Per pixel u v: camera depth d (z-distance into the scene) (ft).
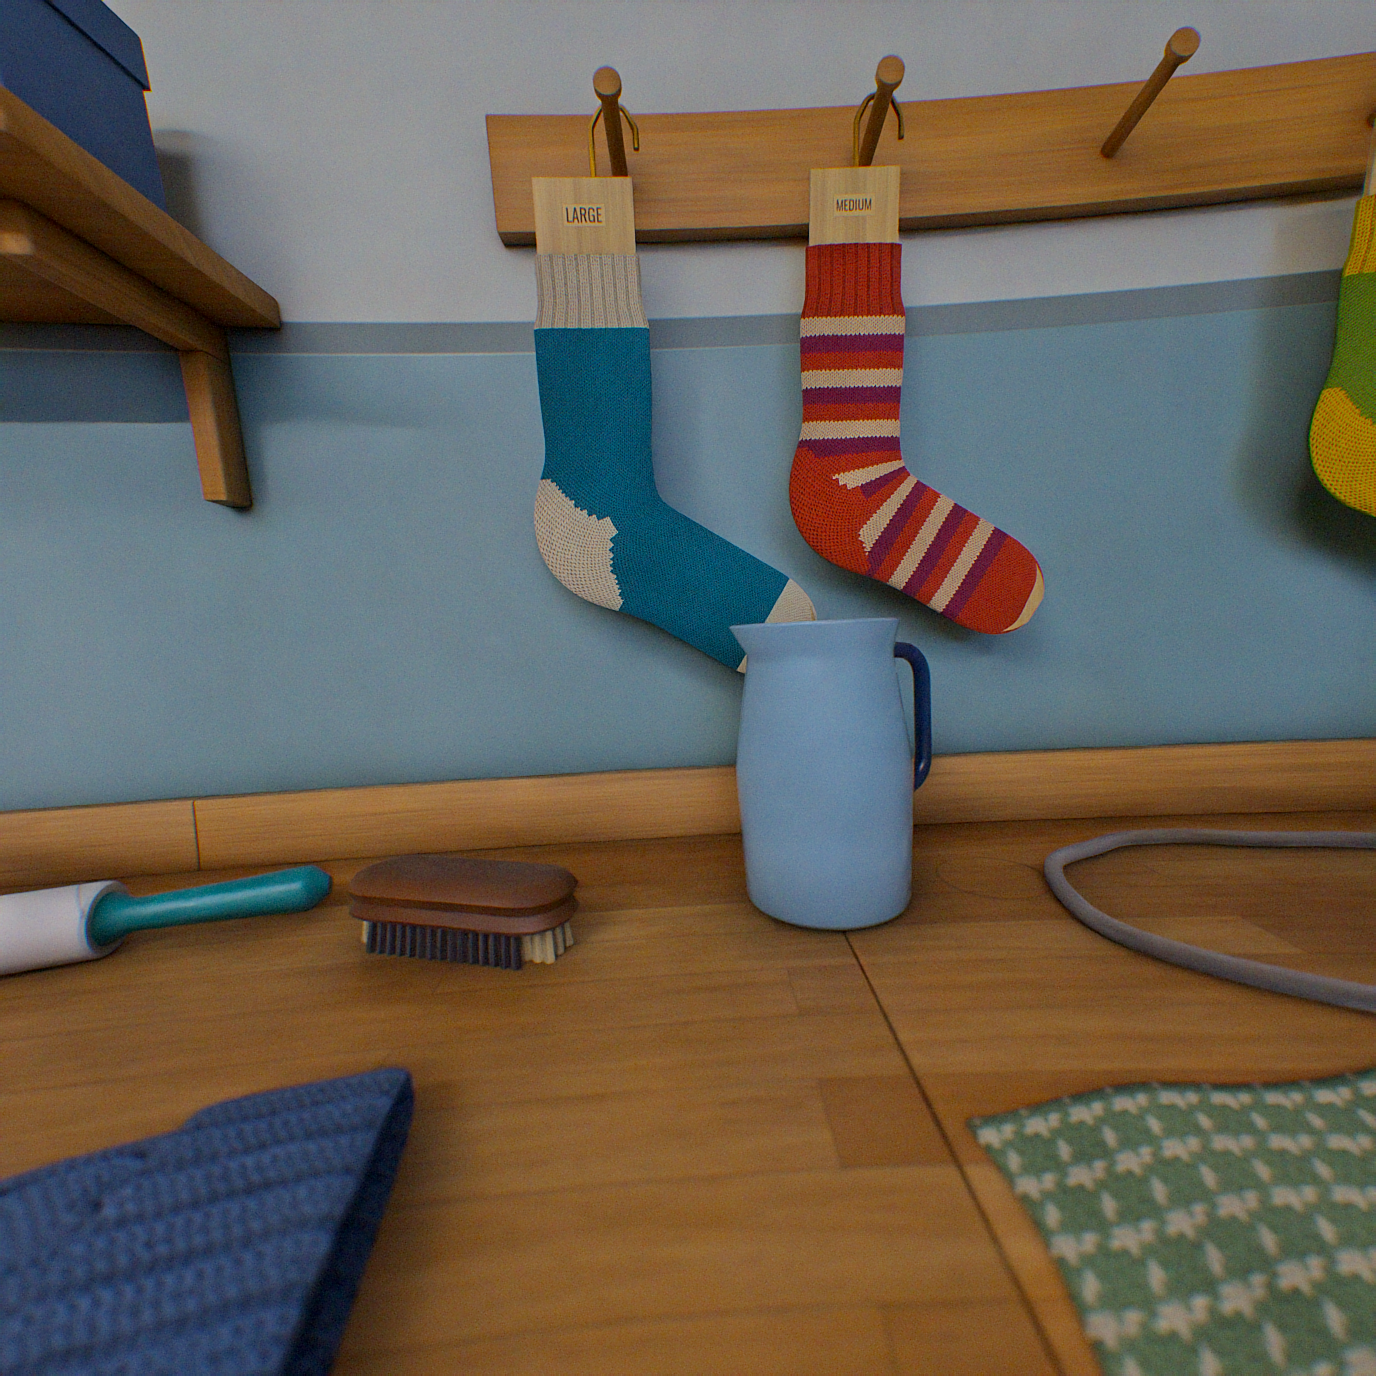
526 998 1.117
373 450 1.839
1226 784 1.911
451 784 1.852
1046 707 1.958
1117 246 1.847
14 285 1.611
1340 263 1.869
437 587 1.877
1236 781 1.911
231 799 1.838
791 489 1.661
